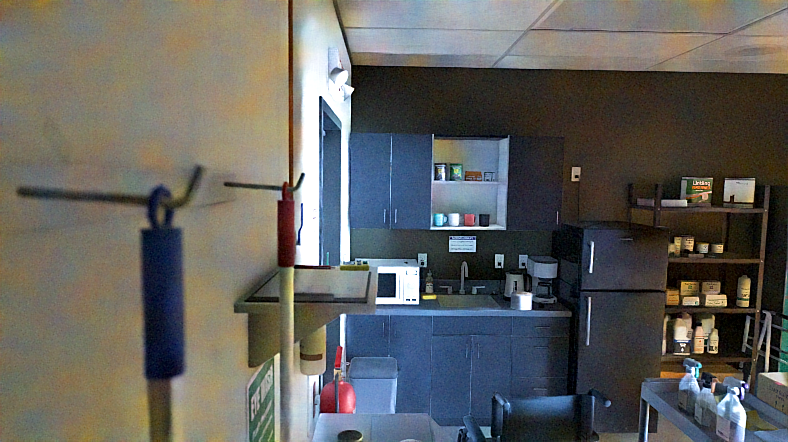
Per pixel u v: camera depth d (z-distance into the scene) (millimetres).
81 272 474
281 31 1365
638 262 3631
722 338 4423
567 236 3907
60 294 443
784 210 4011
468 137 3947
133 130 568
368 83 4163
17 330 392
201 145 779
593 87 4208
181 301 382
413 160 3906
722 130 4265
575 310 3727
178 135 692
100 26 500
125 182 526
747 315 4306
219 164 866
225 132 896
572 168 4257
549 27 3075
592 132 4241
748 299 3954
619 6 2693
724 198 4069
